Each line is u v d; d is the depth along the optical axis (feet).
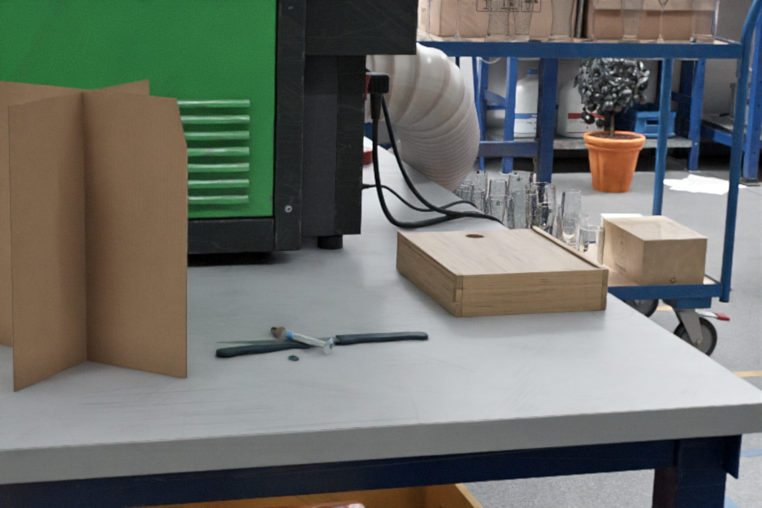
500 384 4.158
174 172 4.011
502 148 15.920
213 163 5.174
